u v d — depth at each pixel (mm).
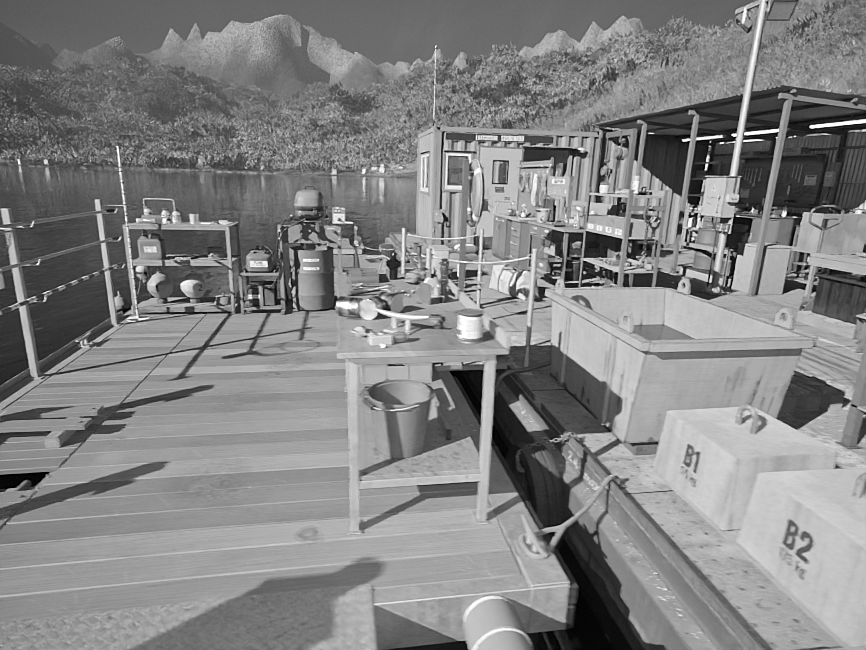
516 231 9012
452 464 2327
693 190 12154
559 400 3684
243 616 1828
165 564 2068
